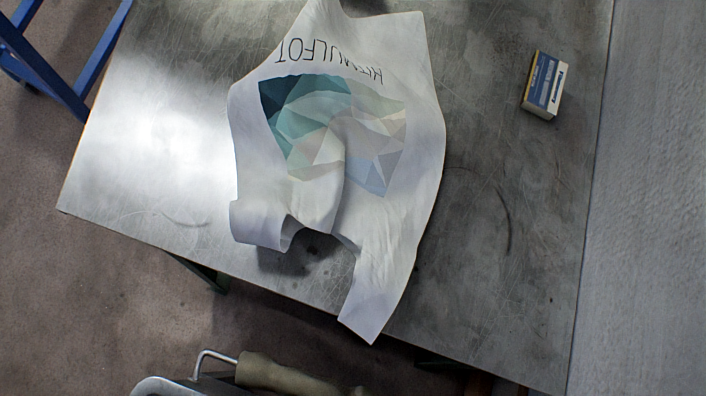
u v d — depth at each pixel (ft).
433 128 2.425
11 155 5.384
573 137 2.549
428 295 2.337
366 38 2.591
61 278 5.133
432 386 5.094
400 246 2.267
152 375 4.976
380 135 2.301
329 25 2.336
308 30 2.224
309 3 2.309
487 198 2.454
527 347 2.308
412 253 2.280
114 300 5.114
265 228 2.079
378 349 5.146
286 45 2.200
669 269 1.761
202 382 2.955
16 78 5.195
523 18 2.684
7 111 5.488
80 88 4.873
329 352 5.114
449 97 2.561
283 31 2.593
